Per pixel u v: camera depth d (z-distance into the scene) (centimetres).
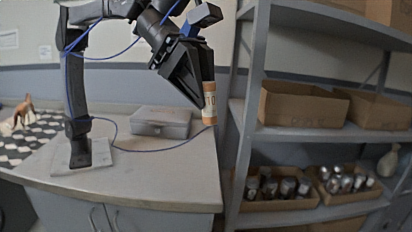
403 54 93.3
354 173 110.8
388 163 93.1
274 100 64.4
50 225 55.6
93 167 54.2
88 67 92.9
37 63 90.1
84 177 50.8
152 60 30.0
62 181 47.2
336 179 87.4
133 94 98.8
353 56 94.3
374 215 90.8
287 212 82.9
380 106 66.4
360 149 115.2
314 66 96.1
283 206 82.2
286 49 93.1
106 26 86.5
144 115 79.6
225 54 93.5
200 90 30.1
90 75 94.4
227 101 100.2
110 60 92.3
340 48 92.8
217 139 99.9
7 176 44.8
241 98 101.2
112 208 51.3
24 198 101.6
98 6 35.6
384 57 93.8
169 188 51.7
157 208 47.8
